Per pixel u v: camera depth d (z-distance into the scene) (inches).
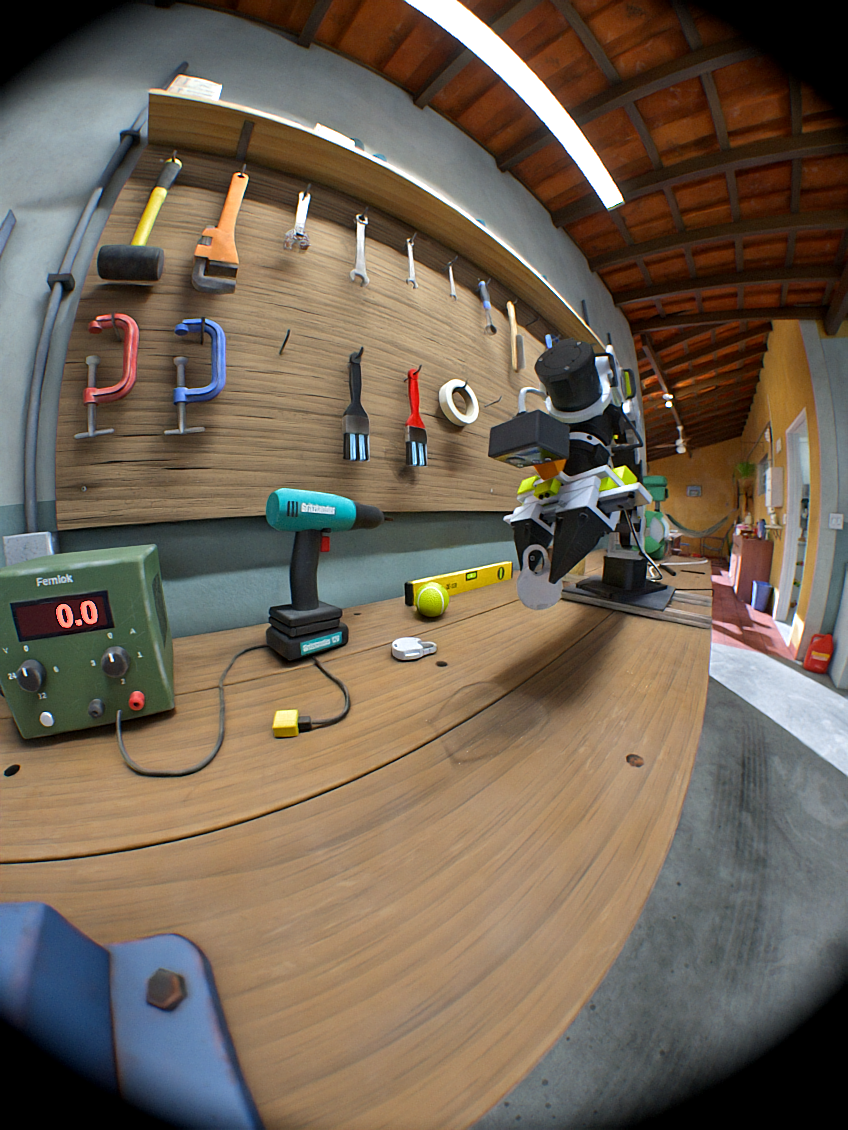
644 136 15.96
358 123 16.50
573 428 11.16
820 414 36.44
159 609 10.97
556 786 6.67
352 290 19.88
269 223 14.73
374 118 17.25
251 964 2.21
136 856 3.58
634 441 17.91
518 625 19.53
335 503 16.18
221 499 16.88
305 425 19.56
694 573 31.05
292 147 11.54
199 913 2.90
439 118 22.51
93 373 10.16
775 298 34.87
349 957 2.69
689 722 7.69
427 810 6.40
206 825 5.14
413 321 23.73
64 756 5.43
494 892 3.97
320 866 4.66
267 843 5.04
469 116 22.44
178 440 14.81
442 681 13.15
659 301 61.74
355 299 20.18
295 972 2.25
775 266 26.03
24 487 9.46
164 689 8.87
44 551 10.29
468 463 29.44
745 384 99.91
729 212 21.71
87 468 11.67
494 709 10.78
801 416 48.73
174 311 12.92
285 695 11.78
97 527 12.47
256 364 16.86
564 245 46.67
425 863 4.85
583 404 9.71
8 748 4.39
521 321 33.82
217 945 2.37
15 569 5.39
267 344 17.02
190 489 15.66
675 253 42.16
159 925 2.31
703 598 19.14
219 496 16.79
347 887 4.20
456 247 25.13
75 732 6.65
